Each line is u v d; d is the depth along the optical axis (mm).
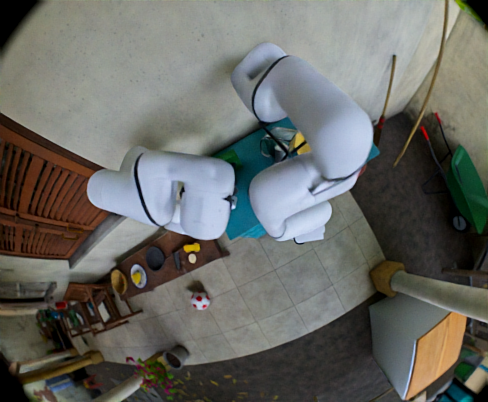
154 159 205
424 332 452
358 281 1263
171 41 268
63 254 729
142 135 503
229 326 1392
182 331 1454
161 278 1155
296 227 392
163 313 1536
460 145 727
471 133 565
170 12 188
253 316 1379
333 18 310
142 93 365
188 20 231
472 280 504
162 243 1212
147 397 1226
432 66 612
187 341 1417
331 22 328
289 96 173
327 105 136
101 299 1279
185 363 1350
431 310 572
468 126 570
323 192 215
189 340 1417
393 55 512
